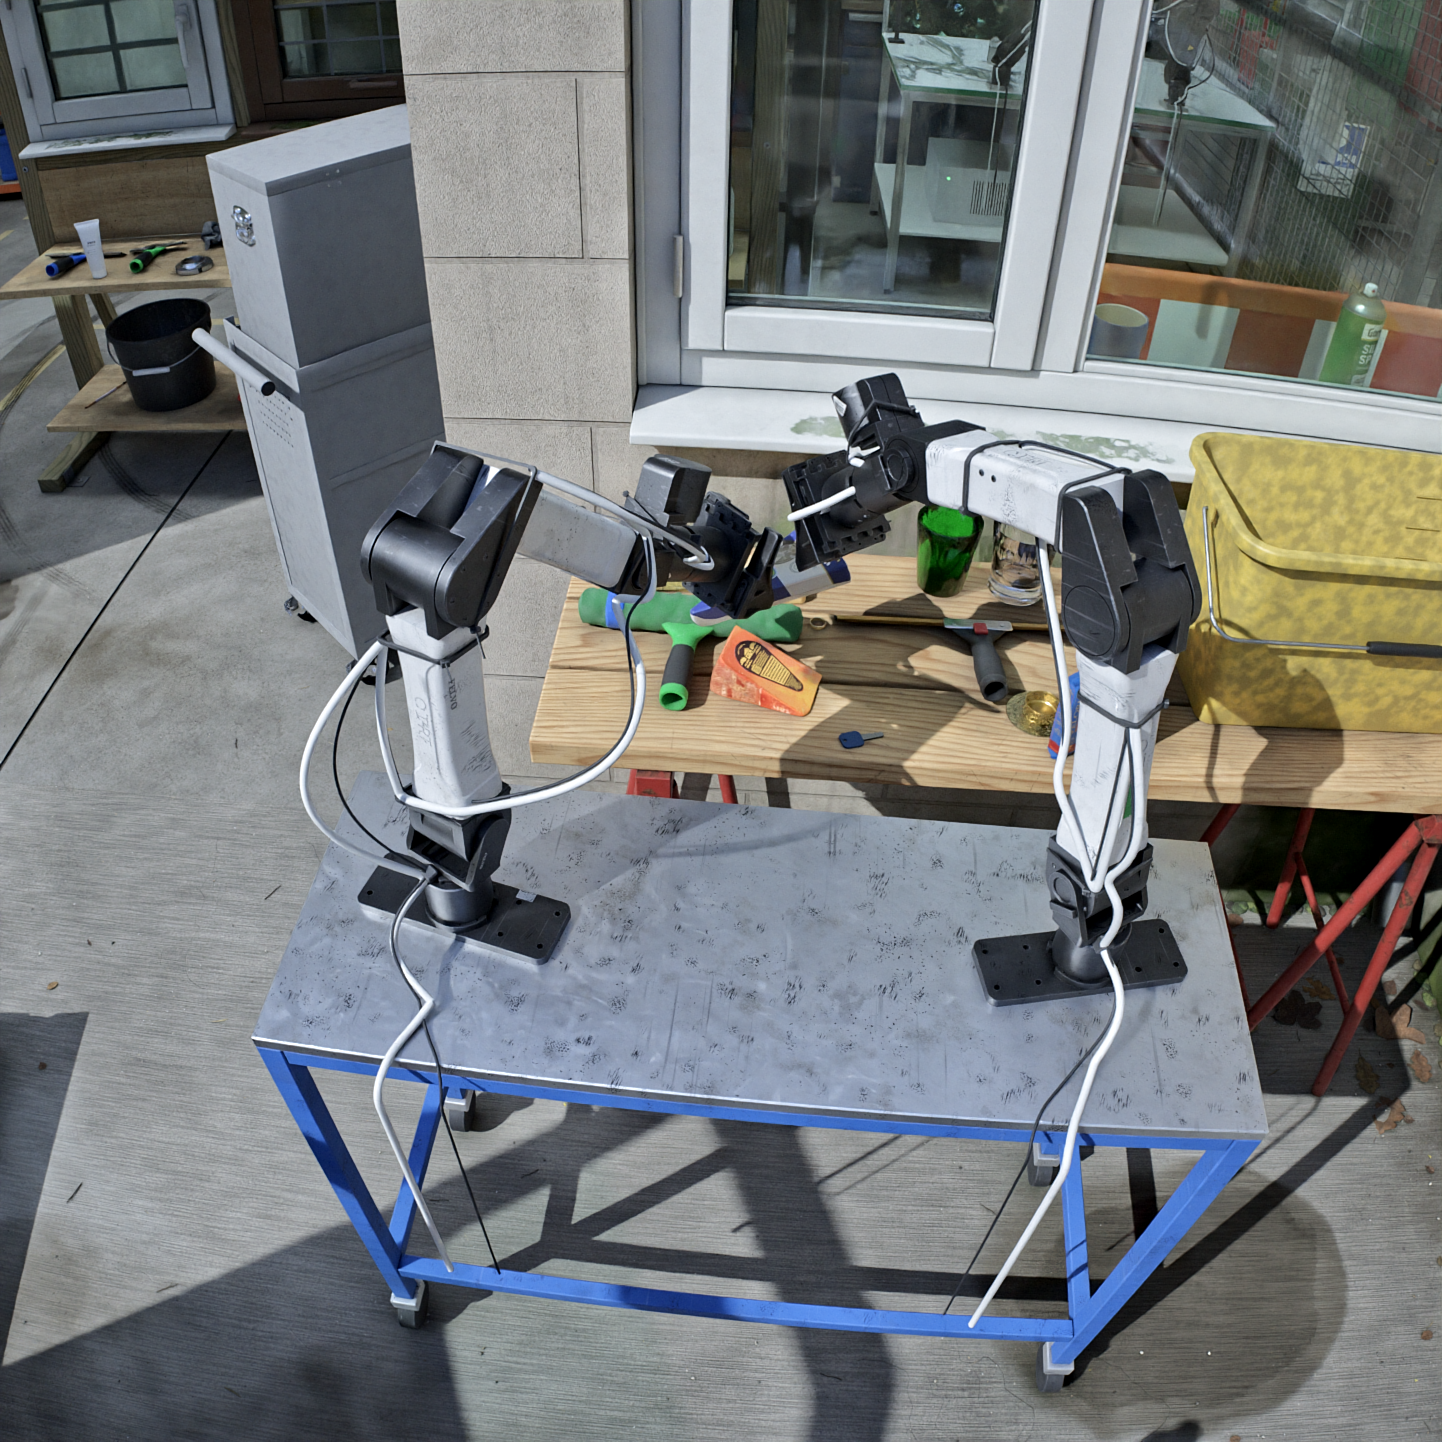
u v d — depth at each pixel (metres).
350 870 1.144
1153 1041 1.010
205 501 3.019
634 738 1.318
